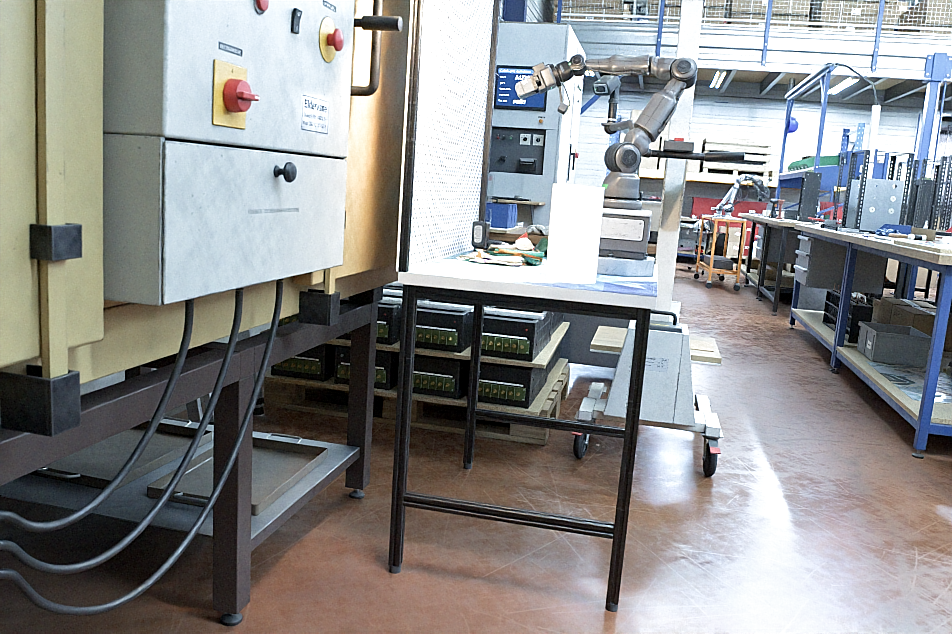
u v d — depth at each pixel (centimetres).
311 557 204.9
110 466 209.1
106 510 183.4
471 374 271.4
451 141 220.8
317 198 147.5
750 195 1317.9
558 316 369.6
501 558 212.1
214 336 139.6
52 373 92.3
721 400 396.5
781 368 484.3
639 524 240.3
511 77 587.5
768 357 516.2
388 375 310.1
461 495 253.1
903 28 922.7
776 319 689.9
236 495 164.6
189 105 104.5
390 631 173.9
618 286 188.4
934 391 318.5
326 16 142.6
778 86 1289.0
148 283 103.7
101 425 119.5
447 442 303.6
